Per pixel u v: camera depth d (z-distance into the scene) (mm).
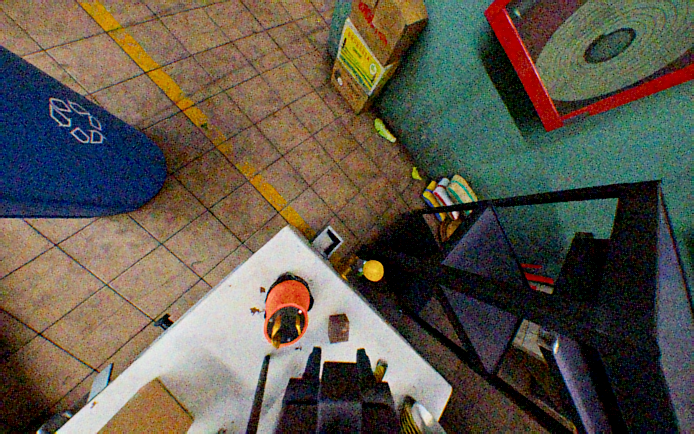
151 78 836
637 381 215
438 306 1409
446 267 514
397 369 282
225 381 194
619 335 209
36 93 377
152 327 746
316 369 147
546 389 1518
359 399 95
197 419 180
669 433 213
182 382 179
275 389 212
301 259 243
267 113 1044
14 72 349
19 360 591
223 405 190
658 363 189
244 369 202
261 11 1094
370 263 272
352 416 91
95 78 753
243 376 201
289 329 165
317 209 1103
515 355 1772
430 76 932
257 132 1011
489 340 636
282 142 1062
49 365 618
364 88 1061
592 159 695
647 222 303
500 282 371
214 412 187
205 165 893
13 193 392
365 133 1305
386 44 784
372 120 1344
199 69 924
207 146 905
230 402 193
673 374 238
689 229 621
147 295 753
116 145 565
